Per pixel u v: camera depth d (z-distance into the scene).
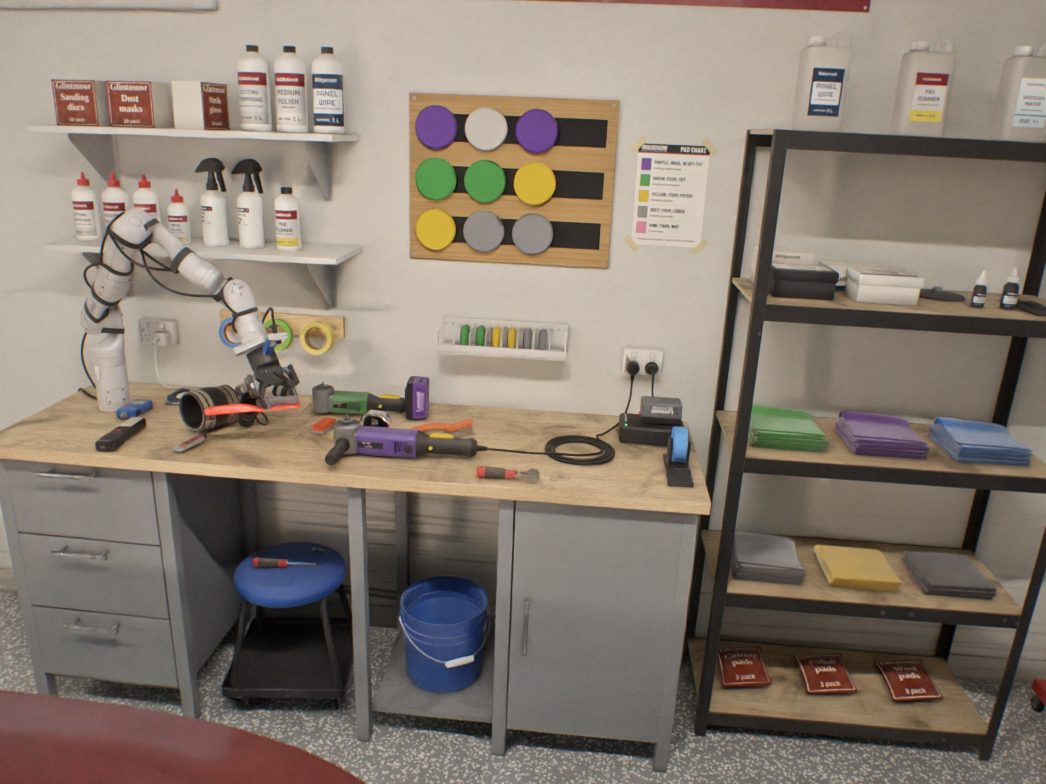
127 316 2.640
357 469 2.085
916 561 2.421
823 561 2.417
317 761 1.162
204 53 2.353
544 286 2.475
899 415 2.494
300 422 2.393
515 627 2.187
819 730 2.399
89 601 2.301
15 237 2.591
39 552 2.265
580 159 2.335
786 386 2.500
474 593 2.534
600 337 2.508
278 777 1.127
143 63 2.378
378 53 2.307
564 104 2.292
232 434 2.280
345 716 2.464
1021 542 2.587
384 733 2.402
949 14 2.133
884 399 2.483
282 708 2.485
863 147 1.877
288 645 2.639
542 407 2.600
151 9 2.321
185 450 2.157
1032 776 2.316
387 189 2.428
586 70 2.268
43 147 2.488
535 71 2.282
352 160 2.410
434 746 2.359
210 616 2.547
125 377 2.425
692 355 2.498
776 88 2.235
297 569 2.437
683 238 2.388
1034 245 2.275
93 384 2.473
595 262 2.425
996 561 2.616
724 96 2.255
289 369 2.158
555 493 2.010
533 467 2.143
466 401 2.618
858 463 2.139
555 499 2.015
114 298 2.229
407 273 2.503
